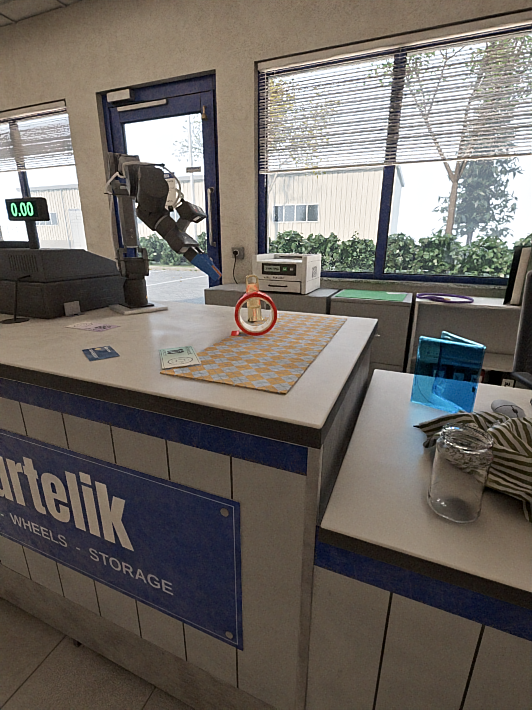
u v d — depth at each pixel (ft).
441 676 1.748
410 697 1.864
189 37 8.253
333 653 1.991
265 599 2.082
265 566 2.005
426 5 6.495
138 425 2.077
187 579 2.303
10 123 11.168
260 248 9.240
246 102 8.172
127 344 2.517
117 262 3.634
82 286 3.521
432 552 1.512
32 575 3.172
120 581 2.621
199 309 3.789
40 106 10.443
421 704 1.848
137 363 2.134
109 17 8.855
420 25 6.606
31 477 2.691
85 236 11.142
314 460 1.670
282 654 2.162
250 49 7.828
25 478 2.730
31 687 3.070
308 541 1.823
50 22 9.520
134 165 2.523
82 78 9.623
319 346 2.463
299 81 7.700
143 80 8.975
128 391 1.795
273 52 7.670
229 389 1.772
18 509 2.911
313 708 2.193
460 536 1.595
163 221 2.541
